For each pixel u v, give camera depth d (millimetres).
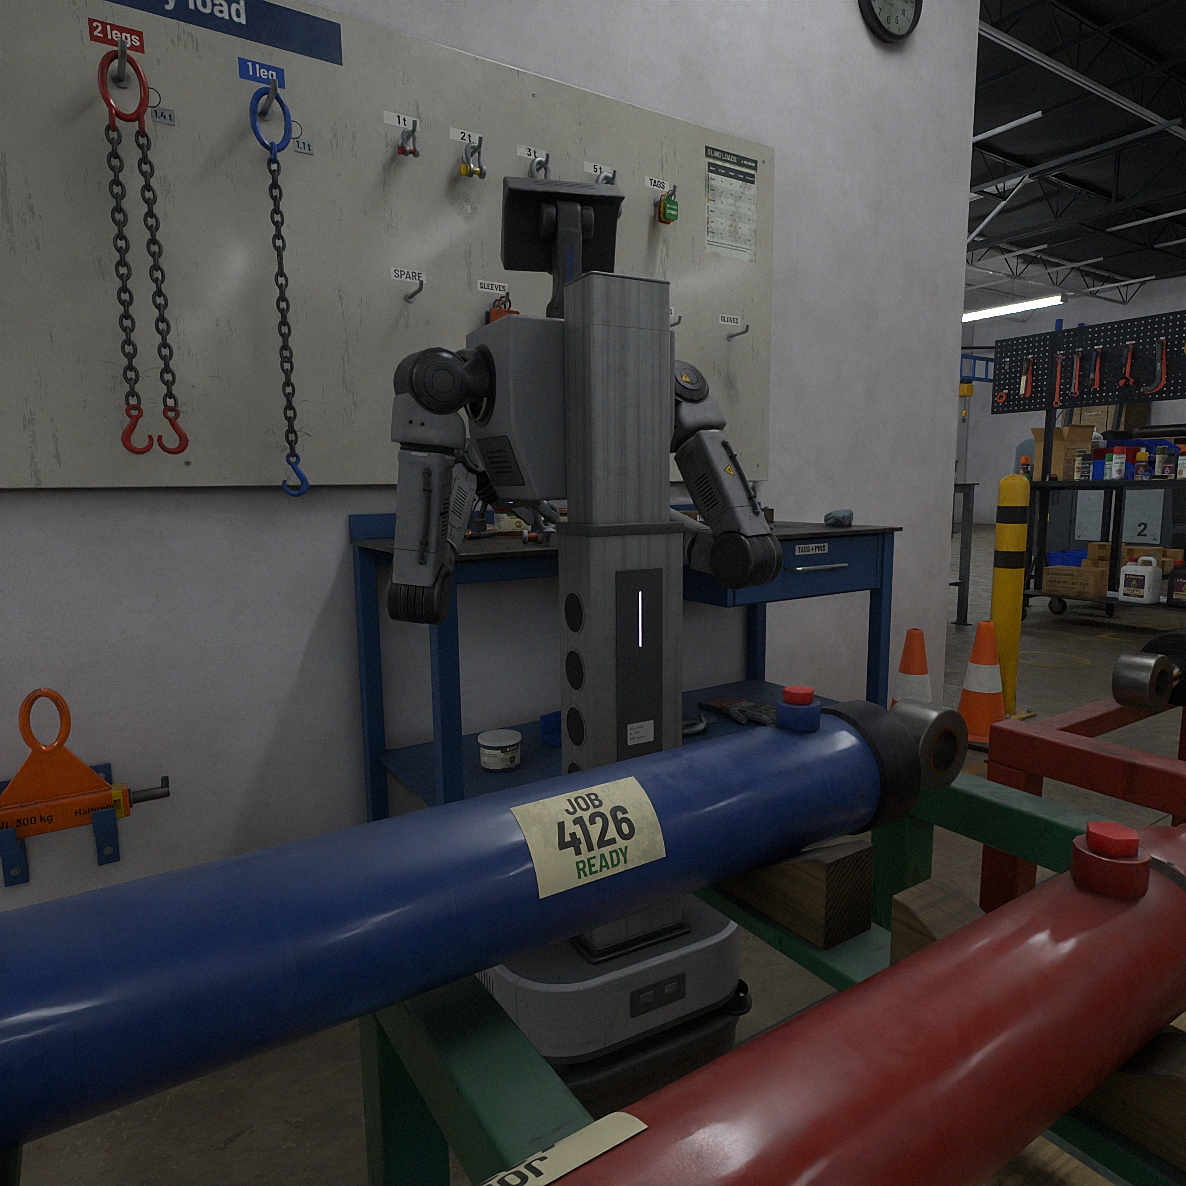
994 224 10862
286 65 1676
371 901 488
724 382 2436
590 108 2079
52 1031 395
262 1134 1204
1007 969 417
